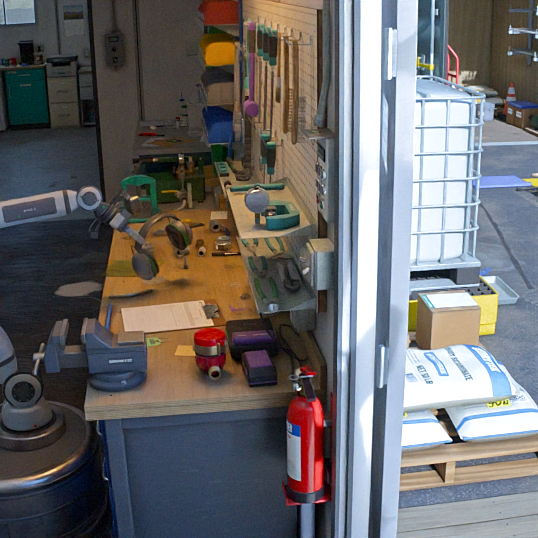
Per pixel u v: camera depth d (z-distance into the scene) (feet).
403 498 10.418
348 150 5.893
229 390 7.182
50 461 8.773
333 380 6.649
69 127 37.139
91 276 18.499
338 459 6.751
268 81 9.306
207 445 7.423
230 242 10.849
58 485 8.655
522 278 17.870
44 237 21.374
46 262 19.472
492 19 39.815
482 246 20.011
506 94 38.921
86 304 16.913
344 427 6.655
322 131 6.266
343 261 6.172
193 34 21.560
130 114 22.040
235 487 7.614
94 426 9.552
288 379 7.359
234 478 7.579
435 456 10.546
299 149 7.381
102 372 7.228
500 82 39.525
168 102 22.071
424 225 14.752
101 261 19.467
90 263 19.345
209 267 10.211
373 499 8.507
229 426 7.387
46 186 26.692
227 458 7.496
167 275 9.966
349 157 5.911
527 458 11.181
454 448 10.711
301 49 6.926
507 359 14.134
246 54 10.282
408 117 5.850
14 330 15.691
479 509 10.128
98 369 7.212
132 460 7.375
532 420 10.752
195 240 11.256
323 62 6.104
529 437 10.892
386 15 6.884
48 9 36.981
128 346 7.184
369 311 6.337
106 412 6.984
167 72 21.801
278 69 7.400
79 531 9.022
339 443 6.700
